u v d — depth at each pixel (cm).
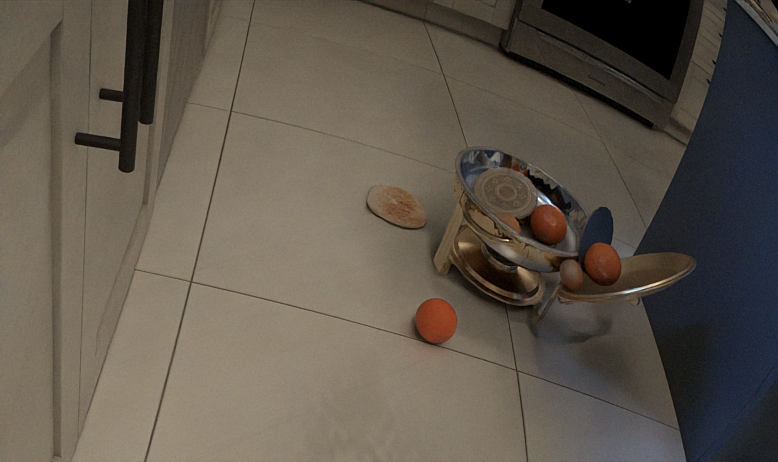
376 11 201.4
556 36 172.4
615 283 100.6
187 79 126.4
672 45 149.7
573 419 105.8
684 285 105.8
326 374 109.8
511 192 110.3
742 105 71.6
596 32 175.5
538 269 105.9
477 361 112.2
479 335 115.8
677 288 108.8
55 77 42.9
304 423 104.6
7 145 38.8
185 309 116.9
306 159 142.7
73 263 61.0
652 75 161.1
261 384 108.5
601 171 155.8
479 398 107.8
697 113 164.2
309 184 137.5
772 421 78.3
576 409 107.1
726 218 86.9
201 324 115.0
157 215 130.0
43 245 52.7
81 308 70.0
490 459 101.2
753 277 78.5
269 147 144.5
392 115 157.3
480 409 106.5
